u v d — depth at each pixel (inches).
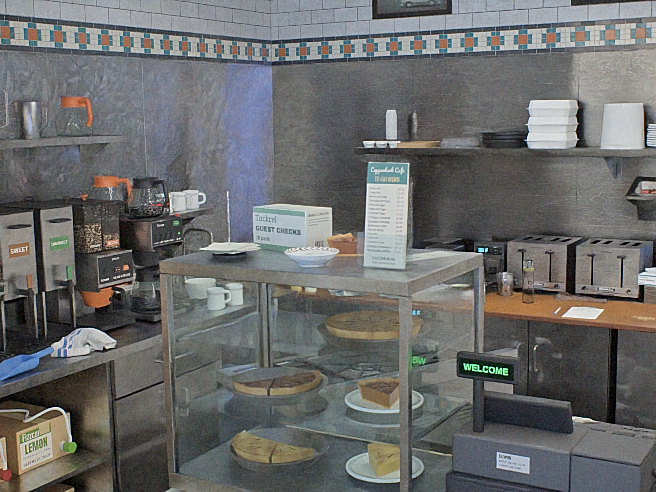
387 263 76.65
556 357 163.33
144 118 186.27
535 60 191.63
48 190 165.70
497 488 76.43
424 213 208.81
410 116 207.40
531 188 195.63
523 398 78.62
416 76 205.42
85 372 144.53
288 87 222.37
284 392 84.23
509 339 167.32
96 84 174.33
